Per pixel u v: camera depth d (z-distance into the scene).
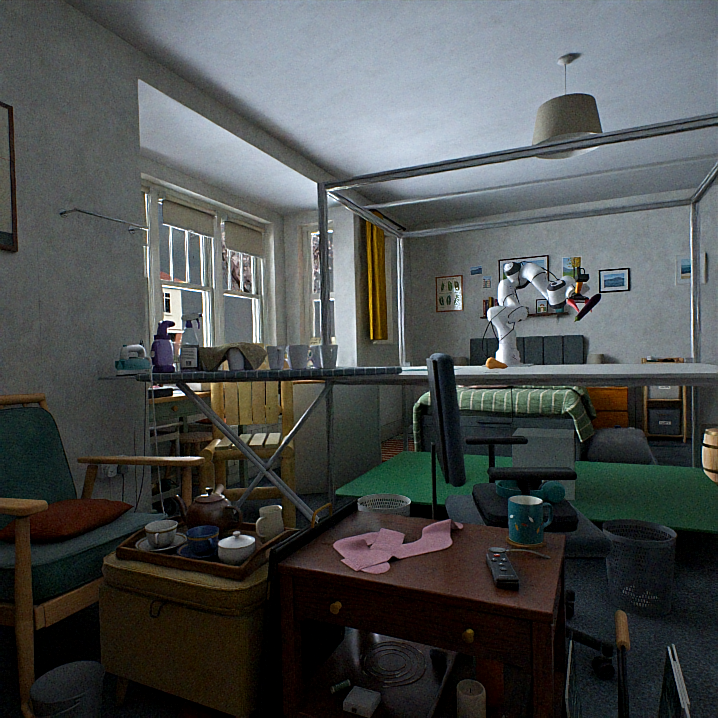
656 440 5.236
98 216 2.320
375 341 5.740
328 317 2.659
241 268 5.007
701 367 2.488
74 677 1.348
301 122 3.550
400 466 3.312
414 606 1.021
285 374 2.182
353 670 1.290
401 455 3.663
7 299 2.056
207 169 3.978
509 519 1.239
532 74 3.002
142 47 2.649
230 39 2.600
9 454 1.840
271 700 1.238
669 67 2.963
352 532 1.339
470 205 5.686
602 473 2.999
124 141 2.579
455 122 3.609
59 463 1.985
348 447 3.598
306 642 1.345
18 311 2.095
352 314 5.051
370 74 2.960
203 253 4.513
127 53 2.603
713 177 2.592
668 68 2.973
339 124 3.596
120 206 2.552
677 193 5.310
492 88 3.152
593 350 5.689
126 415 2.569
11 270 2.071
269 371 2.187
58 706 1.201
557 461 2.507
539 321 5.920
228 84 3.031
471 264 6.231
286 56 2.761
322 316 2.658
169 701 1.442
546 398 3.999
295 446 3.530
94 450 2.403
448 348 6.383
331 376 2.214
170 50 2.681
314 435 3.553
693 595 1.978
